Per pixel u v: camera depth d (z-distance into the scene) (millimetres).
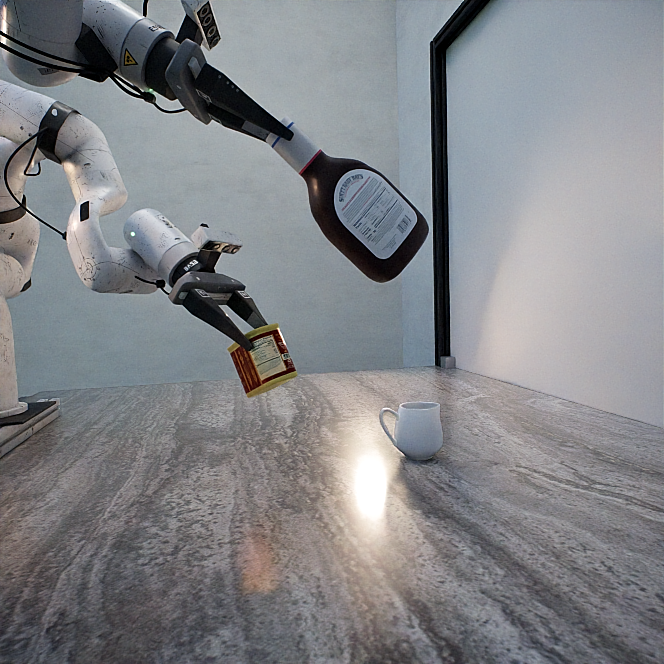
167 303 2084
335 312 2238
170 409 1137
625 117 908
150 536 524
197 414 1079
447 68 1585
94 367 2041
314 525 537
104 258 753
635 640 347
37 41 507
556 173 1099
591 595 399
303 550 485
